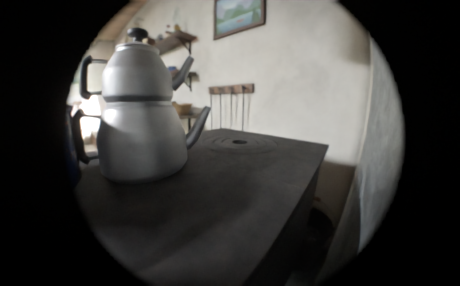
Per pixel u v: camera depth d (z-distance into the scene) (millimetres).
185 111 1324
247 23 943
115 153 216
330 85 732
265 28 887
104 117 223
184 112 1316
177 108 1279
